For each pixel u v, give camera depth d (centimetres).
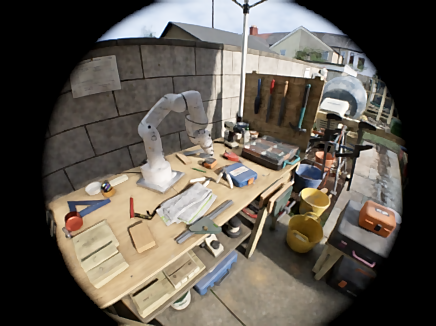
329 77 508.6
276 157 103.4
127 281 44.4
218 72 145.2
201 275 96.3
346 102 164.0
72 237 54.7
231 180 86.3
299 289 115.0
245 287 117.7
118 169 117.7
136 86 103.1
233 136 122.6
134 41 88.6
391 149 361.1
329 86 181.5
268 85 119.5
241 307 105.7
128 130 111.9
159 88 114.9
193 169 98.3
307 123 110.2
